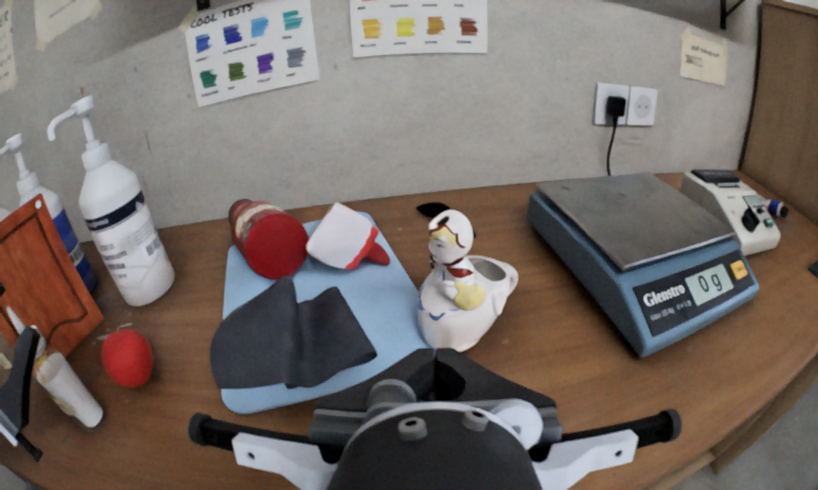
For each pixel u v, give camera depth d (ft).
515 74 1.846
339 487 0.191
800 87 1.406
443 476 0.174
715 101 2.033
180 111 1.672
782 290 1.048
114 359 0.804
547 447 0.307
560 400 0.892
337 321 1.131
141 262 1.239
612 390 0.885
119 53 1.396
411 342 1.120
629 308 0.983
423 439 0.221
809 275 1.070
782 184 1.841
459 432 0.231
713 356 0.889
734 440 2.108
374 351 1.037
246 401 0.921
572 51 1.795
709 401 0.752
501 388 0.416
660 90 1.963
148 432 0.784
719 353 0.891
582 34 1.741
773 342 0.840
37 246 0.863
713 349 0.913
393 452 0.210
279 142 1.877
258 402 0.921
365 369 1.033
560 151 2.131
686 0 1.602
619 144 2.151
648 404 0.813
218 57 1.562
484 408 0.296
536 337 1.109
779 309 0.962
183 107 1.664
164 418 0.841
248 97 1.716
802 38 1.201
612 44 1.780
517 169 2.161
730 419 0.671
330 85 1.760
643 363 0.943
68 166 1.639
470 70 1.811
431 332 1.034
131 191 1.160
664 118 2.079
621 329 1.024
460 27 1.672
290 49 1.617
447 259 0.910
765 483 1.877
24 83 1.227
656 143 2.179
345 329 1.094
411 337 1.138
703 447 0.636
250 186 1.981
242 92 1.686
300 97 1.767
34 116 1.377
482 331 1.026
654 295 0.992
